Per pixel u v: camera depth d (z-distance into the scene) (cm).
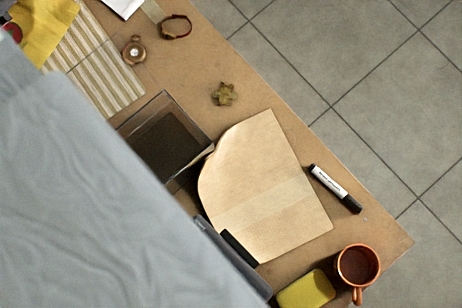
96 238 49.9
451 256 213.1
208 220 138.8
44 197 50.7
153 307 48.8
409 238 137.3
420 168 219.3
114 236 49.9
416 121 222.7
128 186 50.8
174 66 146.1
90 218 50.2
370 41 229.0
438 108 223.5
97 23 148.2
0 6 120.3
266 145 141.5
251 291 50.6
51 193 50.7
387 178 218.8
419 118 222.9
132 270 49.4
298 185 139.6
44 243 49.9
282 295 132.5
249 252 123.9
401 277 212.0
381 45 228.6
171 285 49.1
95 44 147.1
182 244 49.9
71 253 49.7
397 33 229.4
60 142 51.5
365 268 135.6
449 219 215.6
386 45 228.6
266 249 136.5
